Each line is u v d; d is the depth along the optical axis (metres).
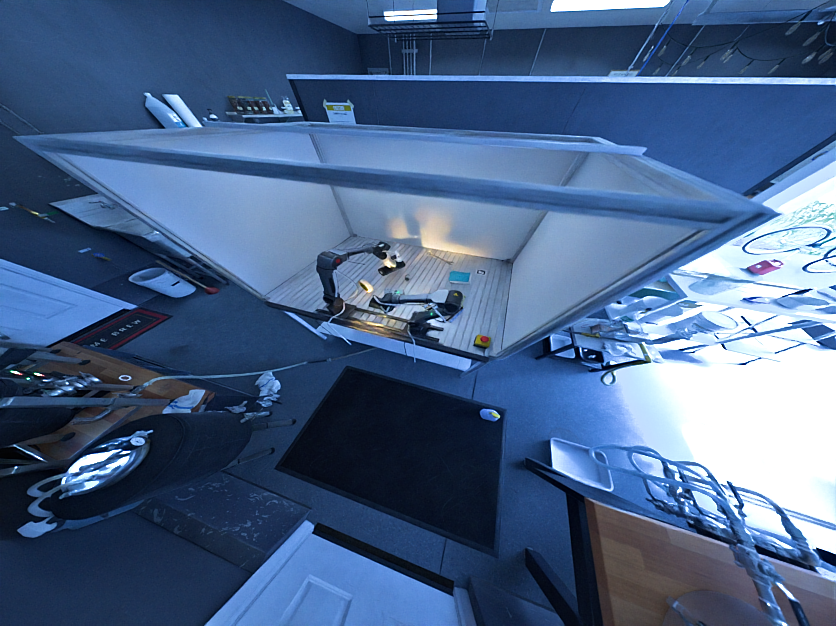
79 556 0.643
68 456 0.906
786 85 0.822
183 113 1.885
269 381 1.542
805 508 1.140
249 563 0.755
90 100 1.532
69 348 1.292
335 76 1.153
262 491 1.120
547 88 0.992
